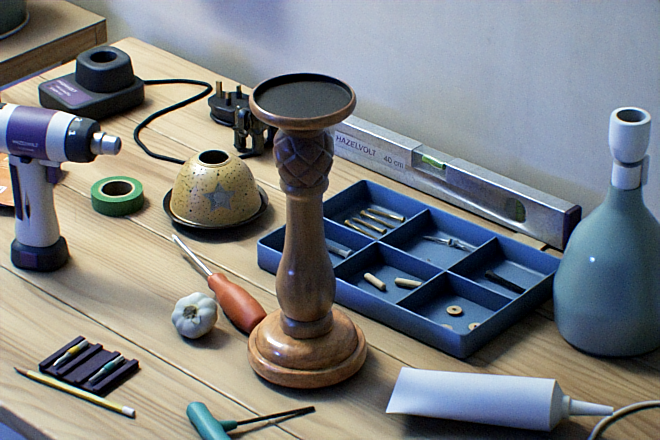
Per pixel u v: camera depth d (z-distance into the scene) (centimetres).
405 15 228.3
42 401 191.3
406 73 232.0
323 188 184.9
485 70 222.6
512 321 201.6
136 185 224.3
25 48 258.1
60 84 244.3
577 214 212.1
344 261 208.2
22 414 189.5
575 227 212.7
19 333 201.7
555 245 214.4
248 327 199.9
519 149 223.7
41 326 202.8
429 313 203.8
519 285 208.3
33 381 194.3
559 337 200.3
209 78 252.0
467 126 228.3
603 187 216.7
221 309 205.3
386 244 211.0
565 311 196.9
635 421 187.7
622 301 193.0
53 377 194.8
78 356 196.5
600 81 210.9
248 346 195.2
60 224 220.6
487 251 211.8
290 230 187.6
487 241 211.4
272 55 248.2
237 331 201.8
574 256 195.1
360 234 213.0
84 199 225.4
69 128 202.2
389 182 228.3
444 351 197.9
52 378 194.7
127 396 192.0
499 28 218.5
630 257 192.0
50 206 209.5
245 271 211.8
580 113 214.8
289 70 247.0
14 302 206.7
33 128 202.8
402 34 229.9
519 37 216.9
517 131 222.8
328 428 187.3
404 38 229.9
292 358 191.2
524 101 220.2
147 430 187.2
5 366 196.5
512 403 184.1
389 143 226.5
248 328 199.9
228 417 188.9
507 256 212.4
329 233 216.3
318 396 191.8
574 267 195.1
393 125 237.3
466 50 223.5
